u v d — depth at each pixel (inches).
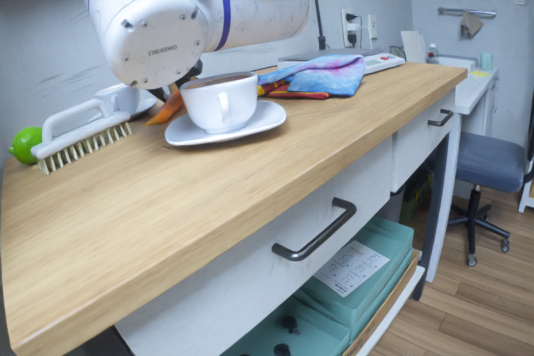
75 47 22.65
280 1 12.44
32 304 5.91
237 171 11.23
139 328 8.16
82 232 8.73
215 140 12.59
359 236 41.01
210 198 9.71
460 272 45.77
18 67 19.37
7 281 6.67
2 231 9.31
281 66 31.40
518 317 34.32
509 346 30.86
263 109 16.57
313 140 13.02
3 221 10.06
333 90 19.15
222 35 12.00
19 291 6.32
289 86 20.35
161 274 7.37
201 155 13.15
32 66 20.29
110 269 7.05
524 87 56.47
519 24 50.92
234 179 10.68
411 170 21.44
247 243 10.67
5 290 6.32
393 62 28.49
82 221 9.35
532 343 29.60
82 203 10.57
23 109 20.69
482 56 54.59
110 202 10.34
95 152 16.19
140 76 10.55
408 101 17.13
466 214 51.12
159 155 13.94
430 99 19.13
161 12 8.99
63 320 5.59
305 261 13.66
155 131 17.86
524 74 55.21
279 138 13.74
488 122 58.44
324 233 11.89
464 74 26.86
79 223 9.25
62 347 5.61
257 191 9.73
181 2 9.27
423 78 23.33
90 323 6.11
